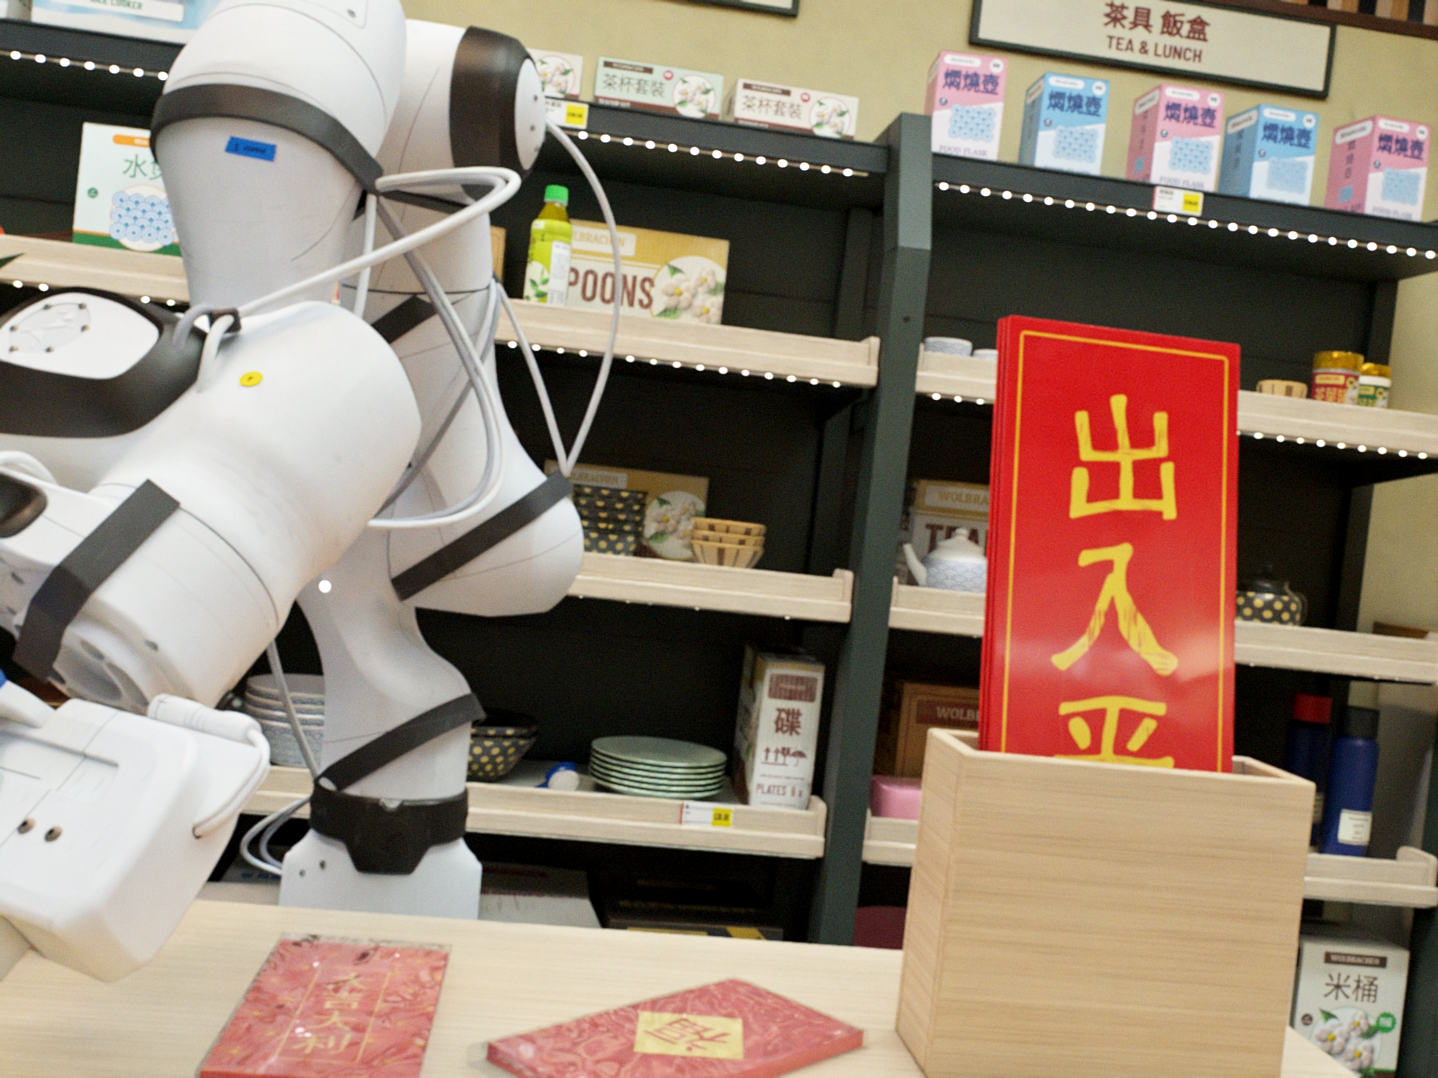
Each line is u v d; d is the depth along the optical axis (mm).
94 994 681
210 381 567
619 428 2397
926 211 2037
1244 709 2548
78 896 419
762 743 2122
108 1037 634
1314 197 2552
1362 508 2535
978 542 2345
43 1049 615
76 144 2278
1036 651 737
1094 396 766
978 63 2192
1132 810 694
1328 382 2255
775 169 2170
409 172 901
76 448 554
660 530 2271
